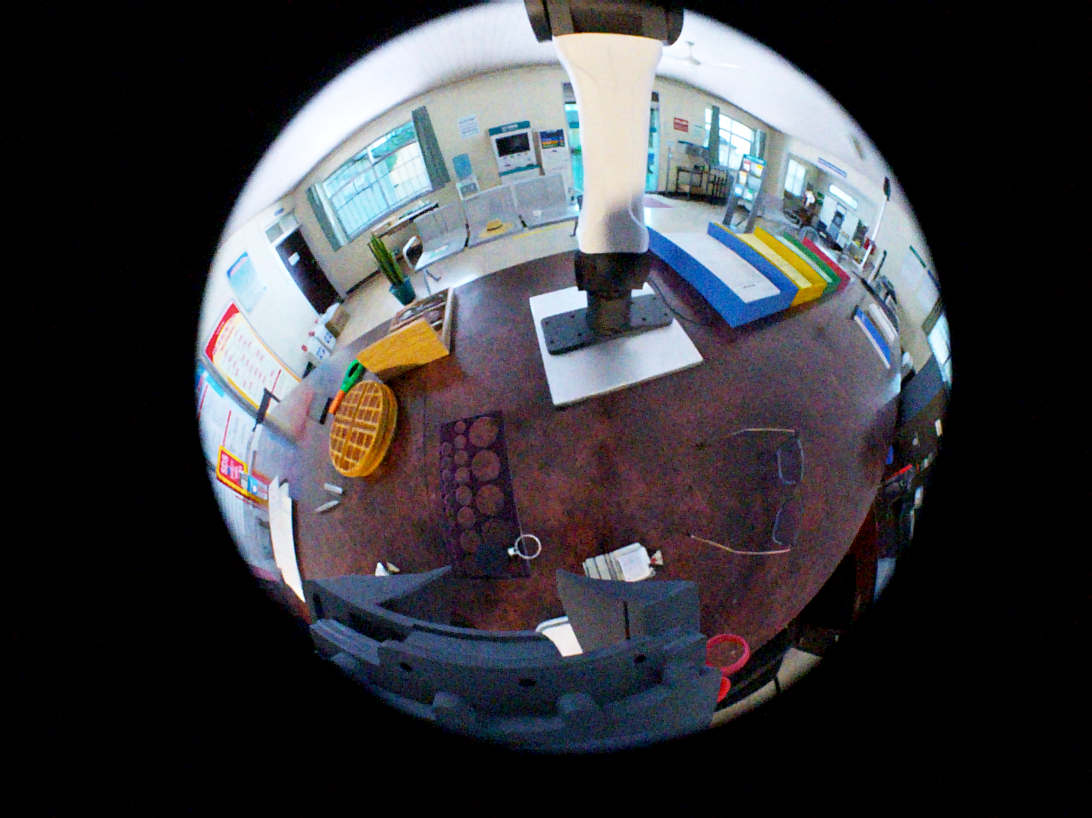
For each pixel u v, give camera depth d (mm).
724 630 96
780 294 297
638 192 133
